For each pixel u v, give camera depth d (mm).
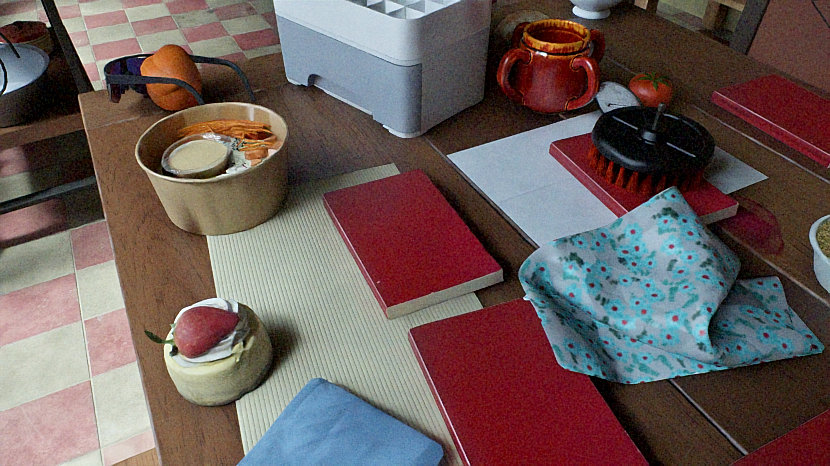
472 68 782
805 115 766
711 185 655
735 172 699
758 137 757
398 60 695
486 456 415
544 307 504
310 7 758
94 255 1737
